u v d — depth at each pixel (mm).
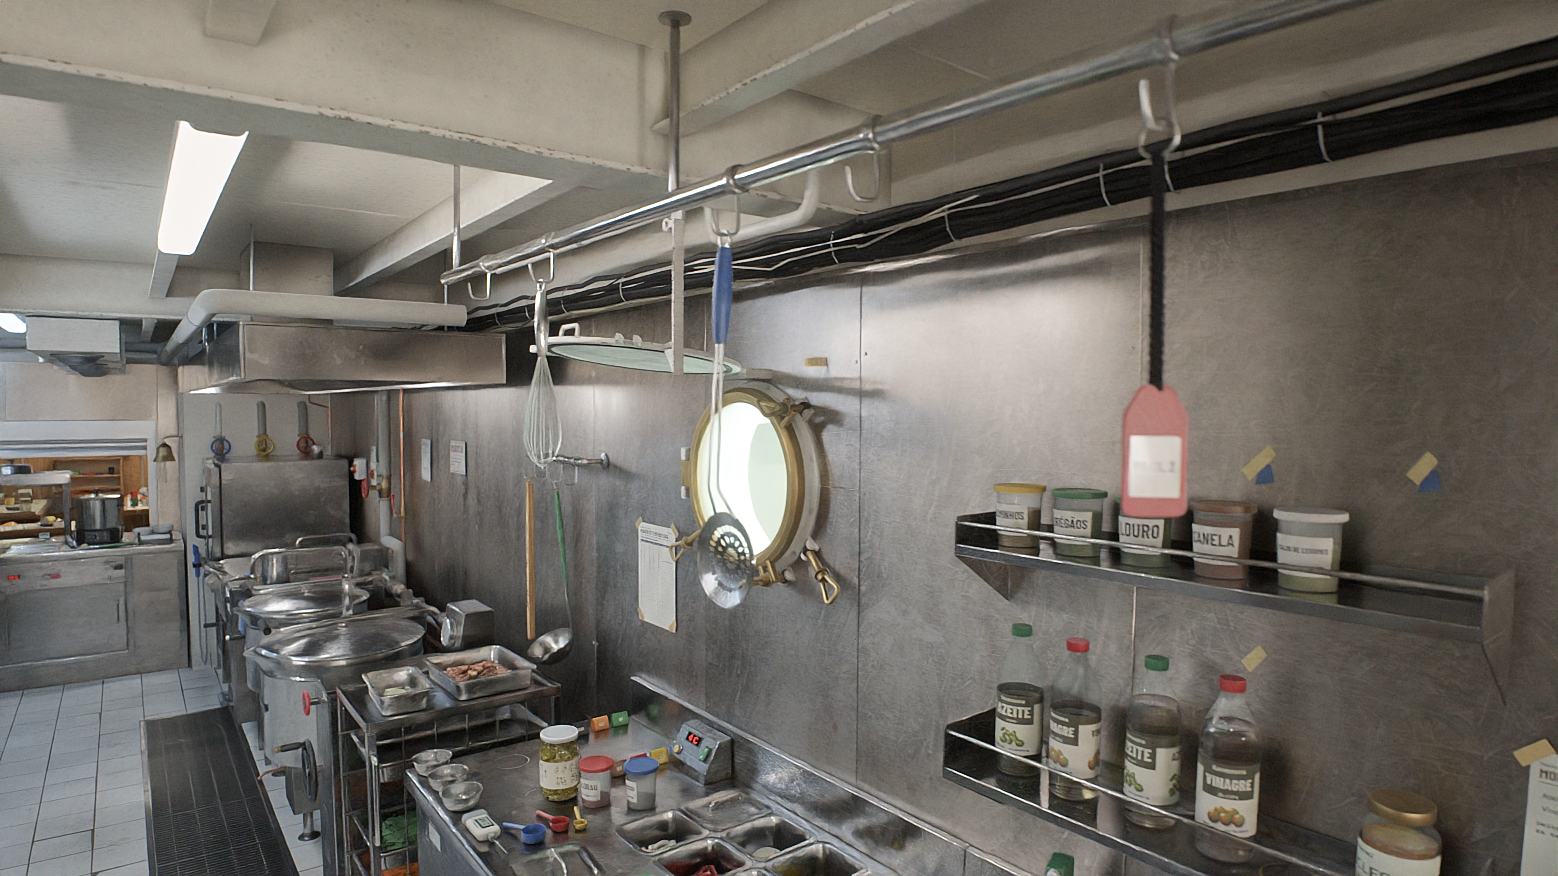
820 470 1923
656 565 2499
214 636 5862
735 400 2080
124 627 5571
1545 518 928
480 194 2170
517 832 1879
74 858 3286
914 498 1700
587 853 1778
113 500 5767
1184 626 1271
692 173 1437
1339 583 1090
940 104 871
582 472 2887
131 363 6075
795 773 1981
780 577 1995
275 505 5287
